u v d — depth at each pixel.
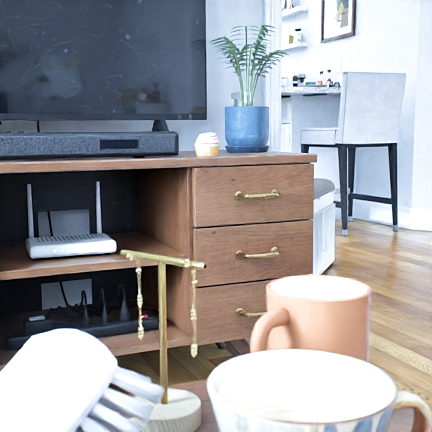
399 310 2.370
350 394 0.393
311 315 0.479
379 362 1.853
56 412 0.362
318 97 4.510
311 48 5.161
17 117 1.563
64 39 1.584
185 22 1.699
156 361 1.872
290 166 1.589
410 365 1.830
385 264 3.154
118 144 1.442
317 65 5.095
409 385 1.691
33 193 1.760
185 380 1.730
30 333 1.493
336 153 4.623
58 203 1.790
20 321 1.705
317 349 0.482
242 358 0.402
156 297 1.785
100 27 1.615
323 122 4.550
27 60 1.556
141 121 1.954
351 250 3.515
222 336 1.570
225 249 1.546
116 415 0.393
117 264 1.477
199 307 1.537
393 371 1.786
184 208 1.537
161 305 0.495
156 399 0.411
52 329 1.530
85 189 1.815
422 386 1.685
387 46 4.316
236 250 1.558
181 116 1.724
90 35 1.607
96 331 1.550
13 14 1.532
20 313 1.779
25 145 1.362
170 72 1.699
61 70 1.589
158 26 1.672
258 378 0.405
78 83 1.609
